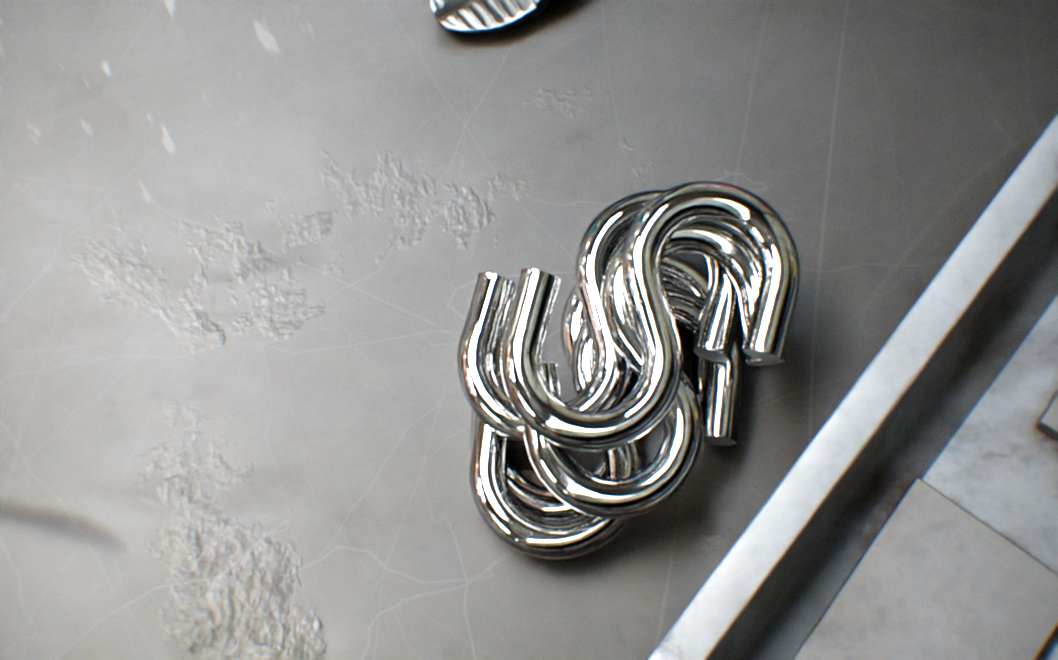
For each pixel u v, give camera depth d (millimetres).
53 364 484
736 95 499
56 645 467
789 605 462
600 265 464
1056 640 464
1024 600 461
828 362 483
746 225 450
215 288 488
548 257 489
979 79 500
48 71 502
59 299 488
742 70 501
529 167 495
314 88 500
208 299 487
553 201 493
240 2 506
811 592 465
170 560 472
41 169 496
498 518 458
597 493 446
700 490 475
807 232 491
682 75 501
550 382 449
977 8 504
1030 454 475
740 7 505
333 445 478
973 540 464
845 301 486
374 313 486
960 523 465
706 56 502
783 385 481
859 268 488
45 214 493
